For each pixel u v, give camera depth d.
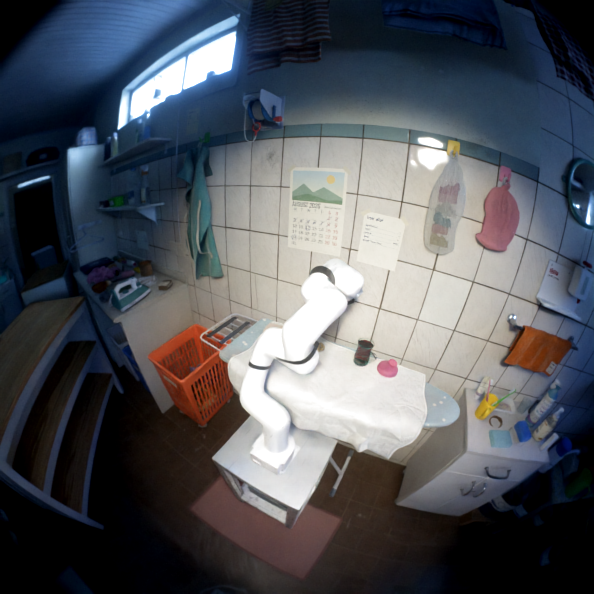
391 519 0.863
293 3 0.336
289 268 1.011
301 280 1.007
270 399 0.618
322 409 0.695
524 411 0.629
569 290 0.442
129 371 1.675
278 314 1.149
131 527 0.618
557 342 0.479
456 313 0.739
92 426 0.933
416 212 0.684
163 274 1.509
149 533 0.632
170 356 1.417
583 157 0.248
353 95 0.596
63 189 1.308
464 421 0.693
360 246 0.825
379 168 0.680
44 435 0.514
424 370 0.888
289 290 1.058
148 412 1.399
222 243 1.141
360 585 0.499
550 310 0.527
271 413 0.573
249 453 0.699
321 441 0.765
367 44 0.466
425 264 0.736
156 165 1.166
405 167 0.638
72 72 0.547
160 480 0.969
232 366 0.837
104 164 1.282
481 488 0.580
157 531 0.663
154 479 0.961
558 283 0.477
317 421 0.729
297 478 0.627
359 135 0.658
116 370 1.684
